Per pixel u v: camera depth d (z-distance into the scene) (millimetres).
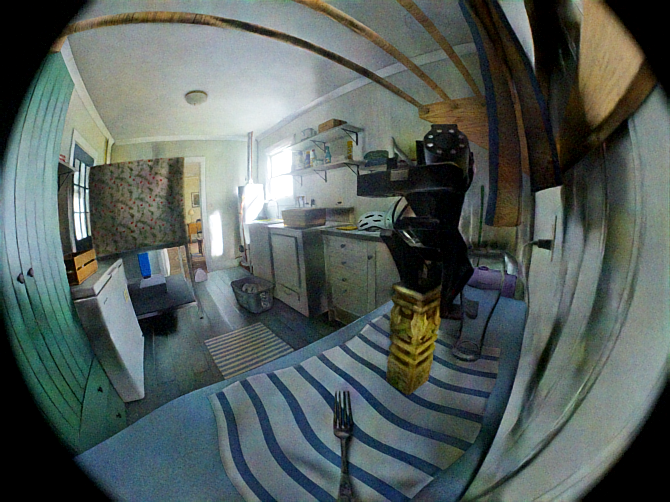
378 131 2072
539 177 143
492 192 174
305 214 2039
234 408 232
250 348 1608
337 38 1305
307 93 2355
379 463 159
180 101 1813
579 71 64
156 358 1220
